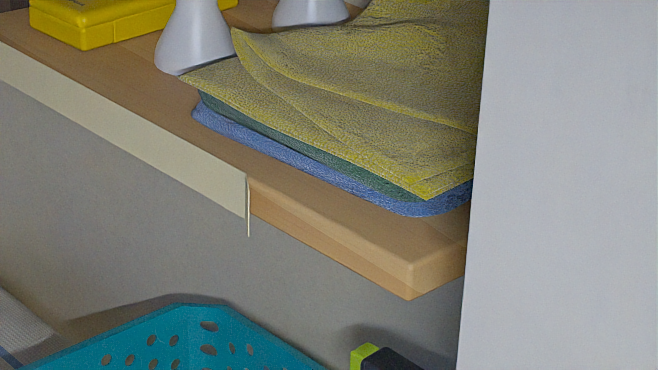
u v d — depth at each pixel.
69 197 1.266
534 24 0.456
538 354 0.500
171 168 0.716
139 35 0.834
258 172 0.677
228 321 1.045
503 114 0.478
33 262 1.358
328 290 1.016
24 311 1.205
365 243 0.619
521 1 0.458
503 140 0.482
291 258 1.038
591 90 0.447
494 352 0.517
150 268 1.195
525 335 0.502
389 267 0.610
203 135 0.713
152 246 1.182
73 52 0.809
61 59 0.799
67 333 1.347
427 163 0.630
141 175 1.162
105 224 1.231
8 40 0.823
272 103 0.688
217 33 0.783
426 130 0.656
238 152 0.696
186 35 0.778
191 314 1.054
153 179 1.150
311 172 0.673
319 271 1.017
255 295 1.088
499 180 0.489
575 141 0.458
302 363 0.990
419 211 0.636
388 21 0.781
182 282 1.163
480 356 0.523
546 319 0.491
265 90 0.700
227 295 1.118
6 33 0.833
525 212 0.484
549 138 0.466
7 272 1.407
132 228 1.198
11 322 1.192
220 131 0.706
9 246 1.387
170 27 0.785
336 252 0.635
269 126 0.676
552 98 0.460
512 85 0.471
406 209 0.639
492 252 0.502
